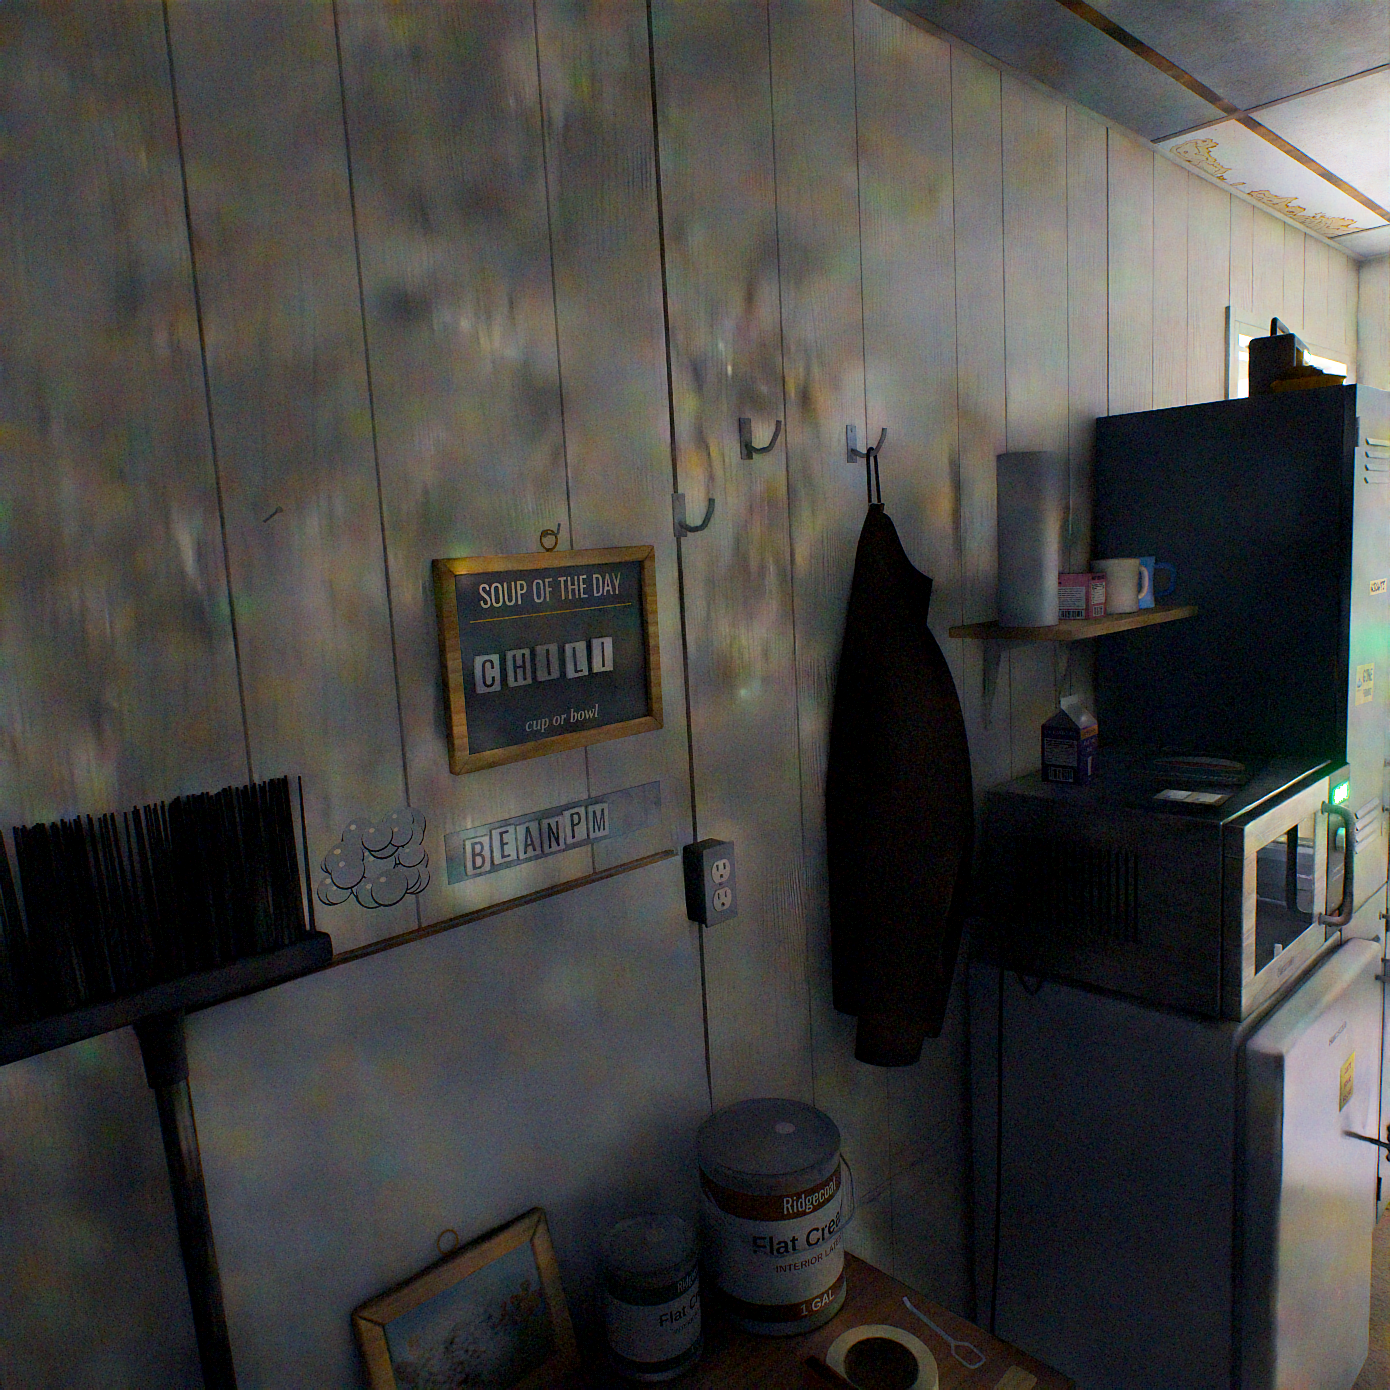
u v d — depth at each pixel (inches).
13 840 32.99
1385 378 126.73
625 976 49.14
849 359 60.44
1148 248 86.74
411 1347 39.99
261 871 37.09
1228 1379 61.45
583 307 47.14
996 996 69.65
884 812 59.02
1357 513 69.83
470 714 43.89
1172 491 77.36
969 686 71.44
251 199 36.90
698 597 53.15
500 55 43.47
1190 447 76.04
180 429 35.70
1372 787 76.38
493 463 44.35
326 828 40.13
